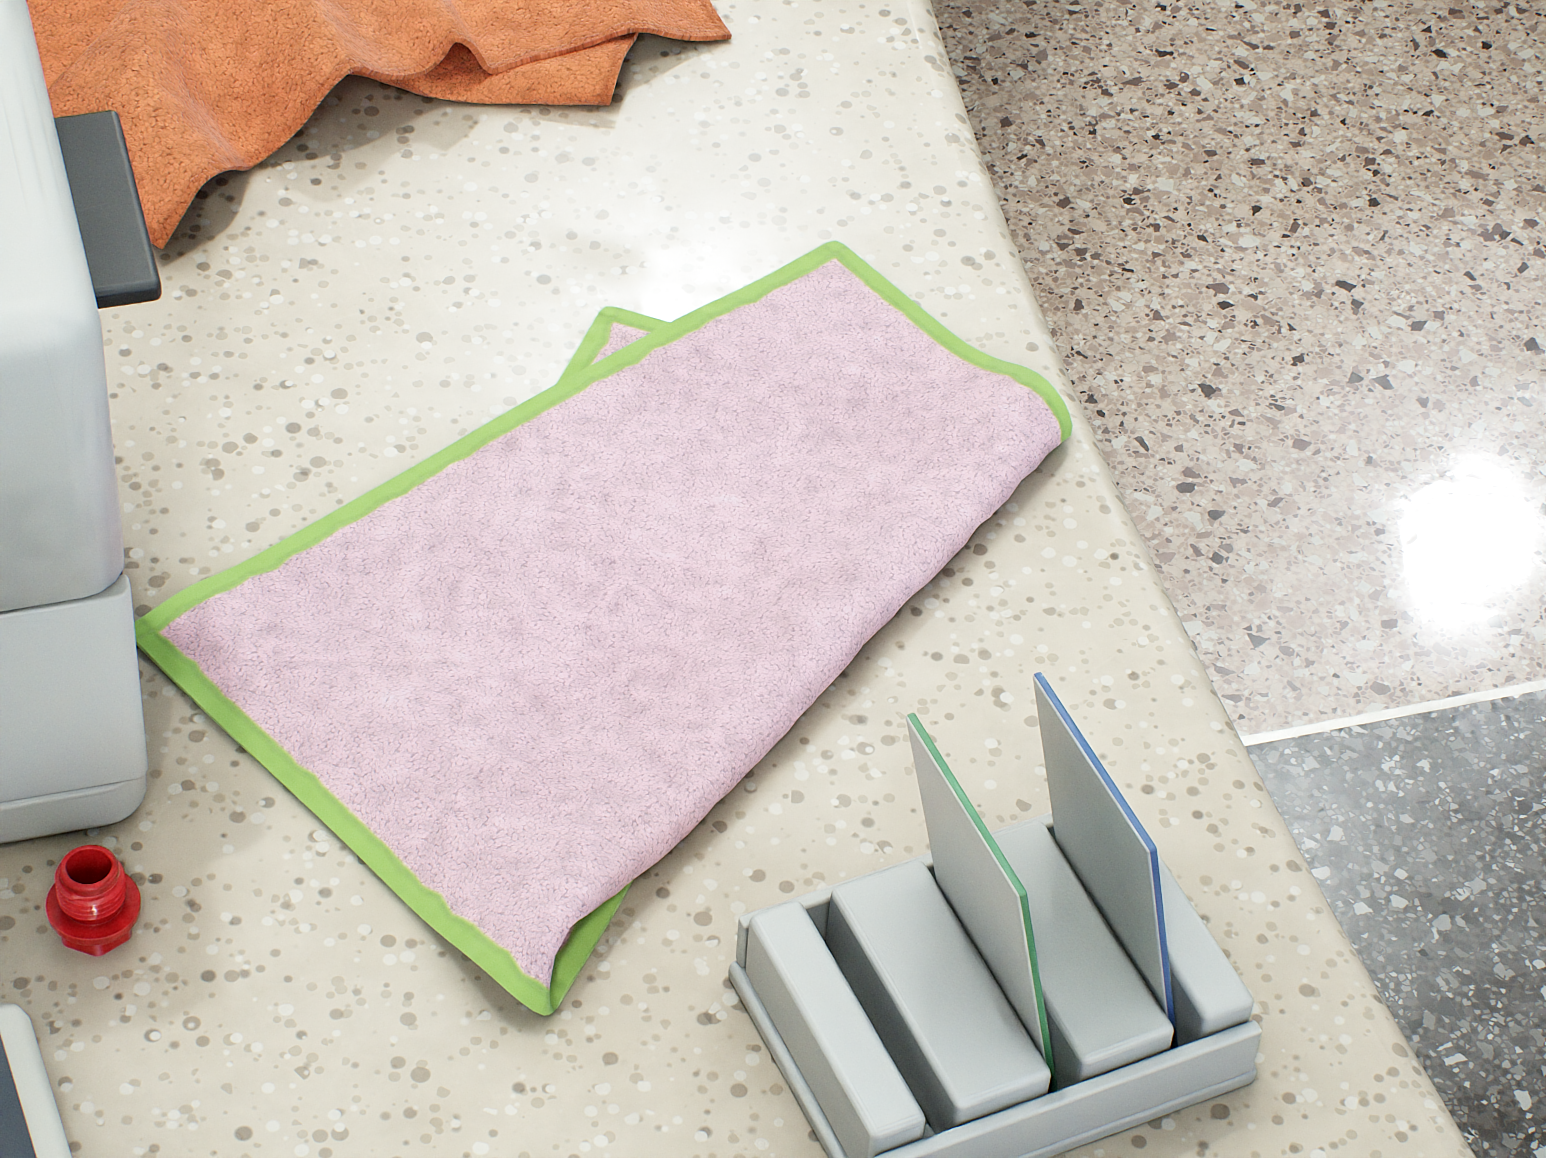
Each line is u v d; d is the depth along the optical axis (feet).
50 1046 2.931
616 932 3.031
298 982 2.983
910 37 3.772
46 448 2.739
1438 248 7.328
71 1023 2.946
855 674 3.222
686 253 3.551
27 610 2.854
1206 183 7.416
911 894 2.955
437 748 3.091
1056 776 2.905
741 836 3.101
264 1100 2.909
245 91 3.598
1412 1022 6.117
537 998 2.949
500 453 3.354
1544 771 6.478
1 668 2.889
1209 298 7.202
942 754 3.169
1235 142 7.500
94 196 2.865
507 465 3.344
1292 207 7.383
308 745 3.116
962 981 2.902
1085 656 3.249
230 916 3.021
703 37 3.737
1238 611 6.682
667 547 3.290
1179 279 7.233
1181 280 7.231
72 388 2.706
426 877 3.034
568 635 3.218
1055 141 7.474
